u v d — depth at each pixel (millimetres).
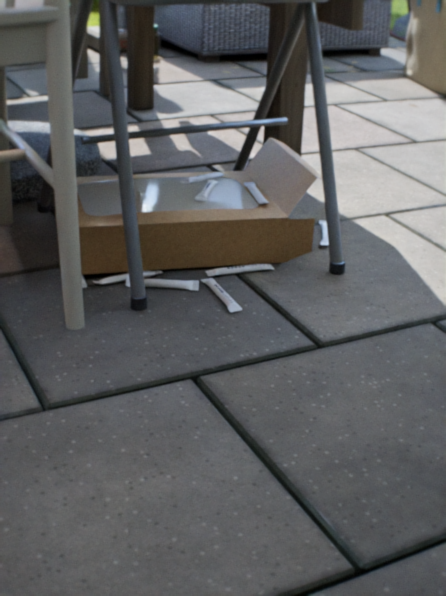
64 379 1125
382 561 843
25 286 1365
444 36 2647
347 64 3079
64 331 1239
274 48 1619
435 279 1436
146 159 1966
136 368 1156
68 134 1134
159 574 815
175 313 1299
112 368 1154
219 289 1350
